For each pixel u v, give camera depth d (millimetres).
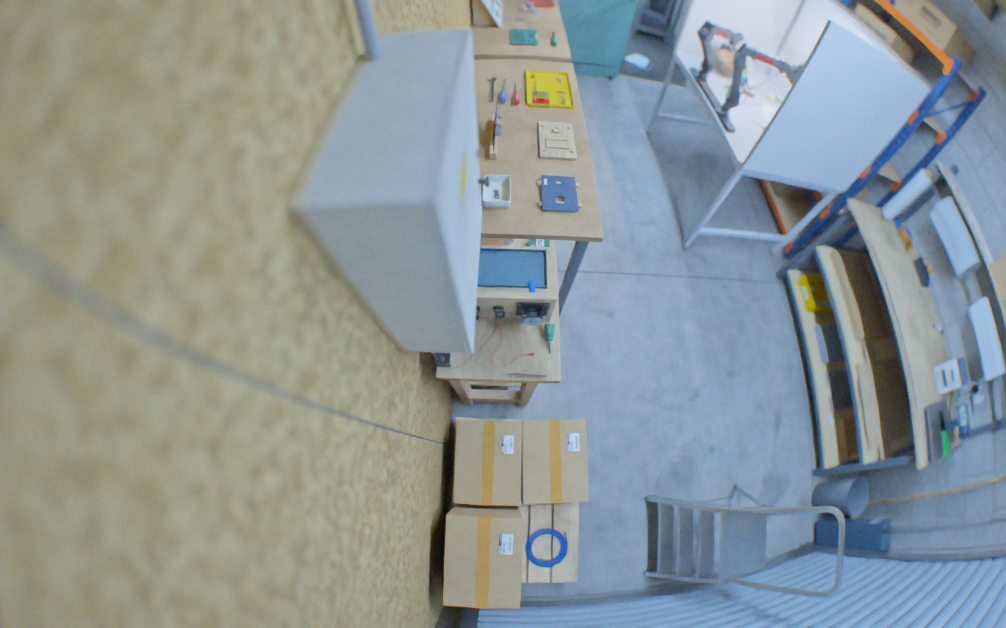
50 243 98
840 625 544
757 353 1965
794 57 1675
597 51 2839
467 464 1432
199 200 231
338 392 527
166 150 185
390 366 803
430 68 474
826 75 931
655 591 1404
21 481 59
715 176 2578
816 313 1924
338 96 452
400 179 377
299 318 414
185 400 219
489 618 1232
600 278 2178
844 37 744
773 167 1481
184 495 199
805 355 1948
